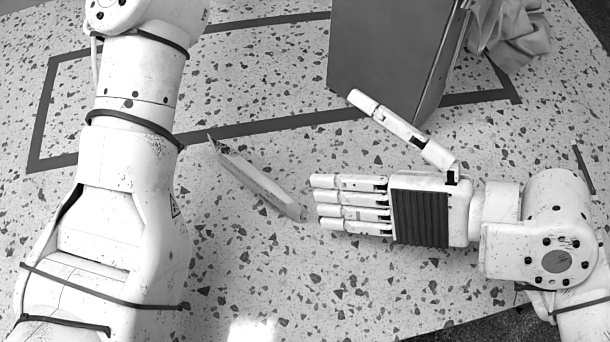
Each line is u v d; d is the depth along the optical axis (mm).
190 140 620
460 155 617
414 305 509
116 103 334
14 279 504
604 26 1933
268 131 630
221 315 499
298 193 582
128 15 313
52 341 258
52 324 272
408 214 427
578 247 312
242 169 538
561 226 315
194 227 555
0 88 675
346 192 465
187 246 386
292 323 497
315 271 530
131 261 330
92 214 337
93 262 336
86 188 343
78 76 684
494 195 379
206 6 386
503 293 514
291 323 497
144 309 303
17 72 694
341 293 516
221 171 596
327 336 490
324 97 663
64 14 772
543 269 343
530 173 604
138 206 334
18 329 264
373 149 618
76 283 303
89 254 336
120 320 284
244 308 504
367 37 520
